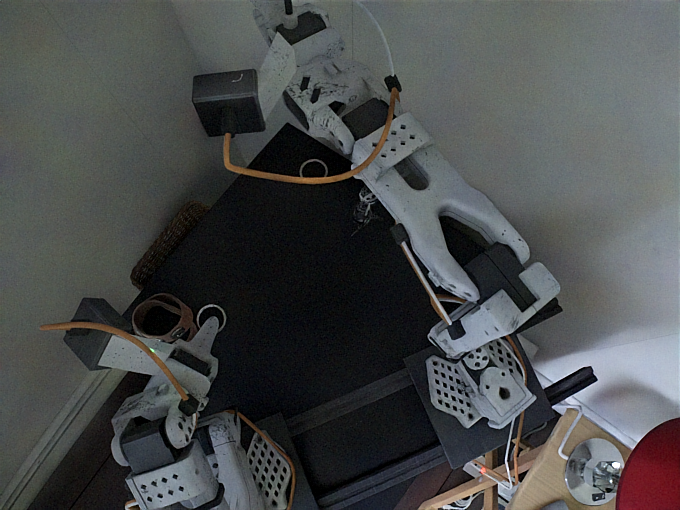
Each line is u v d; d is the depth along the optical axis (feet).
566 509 1.988
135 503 0.986
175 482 0.891
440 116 1.639
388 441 1.608
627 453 2.119
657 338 1.876
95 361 0.993
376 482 1.516
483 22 1.139
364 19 1.432
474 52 1.258
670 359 1.938
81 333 0.979
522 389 1.351
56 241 2.484
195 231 1.868
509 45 1.150
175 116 2.772
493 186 1.803
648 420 2.781
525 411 1.542
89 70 1.989
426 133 0.942
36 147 1.984
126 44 2.084
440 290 1.769
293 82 0.988
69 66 1.874
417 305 1.754
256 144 3.316
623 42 0.906
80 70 1.943
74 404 3.622
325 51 1.027
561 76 1.121
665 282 1.523
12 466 3.297
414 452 1.594
